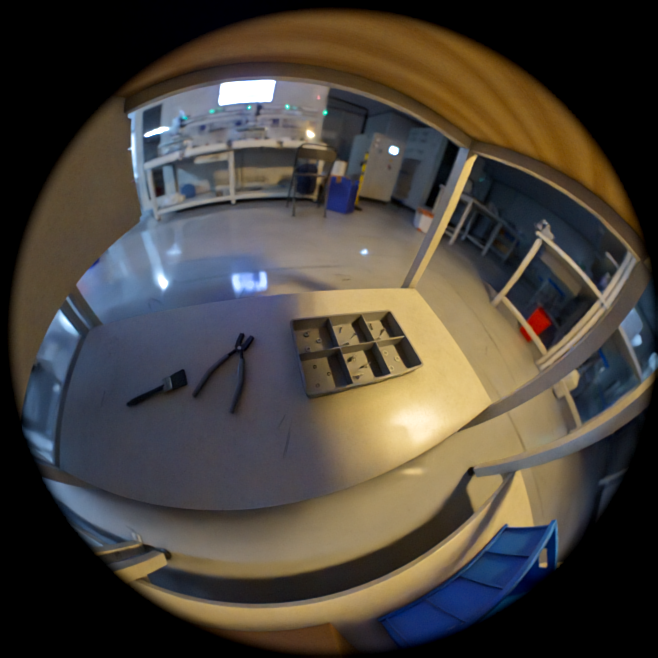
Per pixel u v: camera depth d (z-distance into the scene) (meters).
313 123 1.680
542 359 0.842
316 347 0.448
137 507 0.171
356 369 0.427
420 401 0.398
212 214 1.586
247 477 0.242
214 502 0.193
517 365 0.841
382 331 0.512
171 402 0.286
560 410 0.633
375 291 0.647
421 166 2.725
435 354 0.503
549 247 0.718
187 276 0.837
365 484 0.411
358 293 0.620
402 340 0.488
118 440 0.180
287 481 0.254
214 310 0.467
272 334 0.452
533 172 0.147
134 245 1.049
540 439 0.500
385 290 0.664
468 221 4.180
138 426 0.224
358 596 0.096
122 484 0.124
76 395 0.162
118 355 0.297
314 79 0.126
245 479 0.239
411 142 2.632
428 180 2.753
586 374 1.132
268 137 1.705
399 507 0.366
